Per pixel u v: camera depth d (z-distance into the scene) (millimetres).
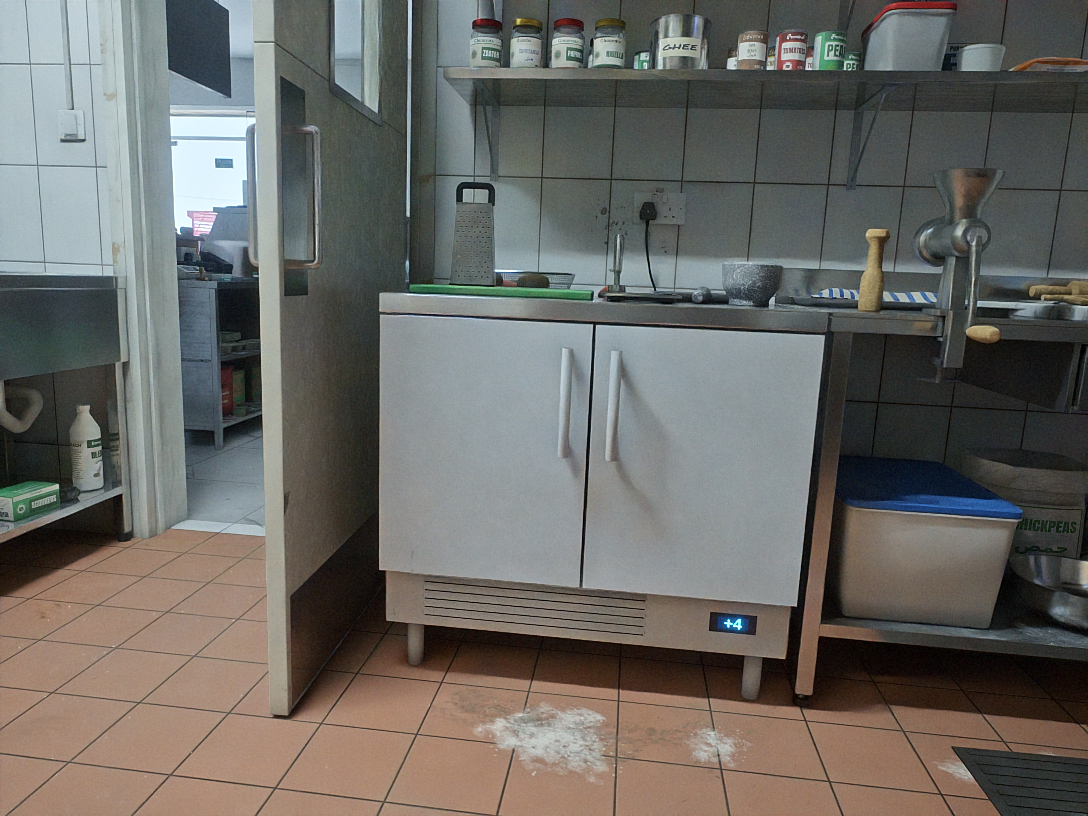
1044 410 2097
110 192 2323
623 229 2159
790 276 2091
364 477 1949
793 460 1495
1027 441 2117
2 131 2347
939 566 1597
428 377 1562
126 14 2249
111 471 2432
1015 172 2007
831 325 1501
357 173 1769
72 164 2336
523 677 1732
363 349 1884
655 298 1566
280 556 1473
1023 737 1575
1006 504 1600
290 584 1507
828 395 1535
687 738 1524
